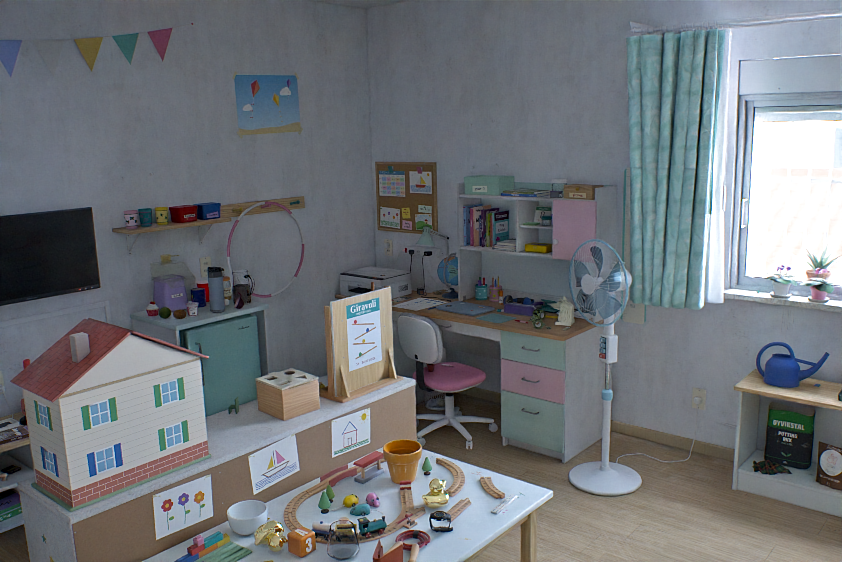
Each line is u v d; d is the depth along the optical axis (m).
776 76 3.754
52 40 3.754
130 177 4.171
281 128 4.929
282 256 5.054
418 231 5.402
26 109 3.710
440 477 2.824
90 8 3.895
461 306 4.718
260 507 2.522
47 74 3.768
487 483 2.735
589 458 4.299
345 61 5.291
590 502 3.796
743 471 3.835
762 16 3.731
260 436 2.682
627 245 4.404
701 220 3.705
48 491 2.267
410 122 5.300
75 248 3.855
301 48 4.982
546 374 4.199
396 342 4.987
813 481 3.683
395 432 3.186
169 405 2.372
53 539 2.241
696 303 3.807
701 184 3.668
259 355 4.491
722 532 3.476
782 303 3.821
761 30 3.746
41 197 3.815
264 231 4.918
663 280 3.863
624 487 3.885
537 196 4.502
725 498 3.791
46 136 3.800
